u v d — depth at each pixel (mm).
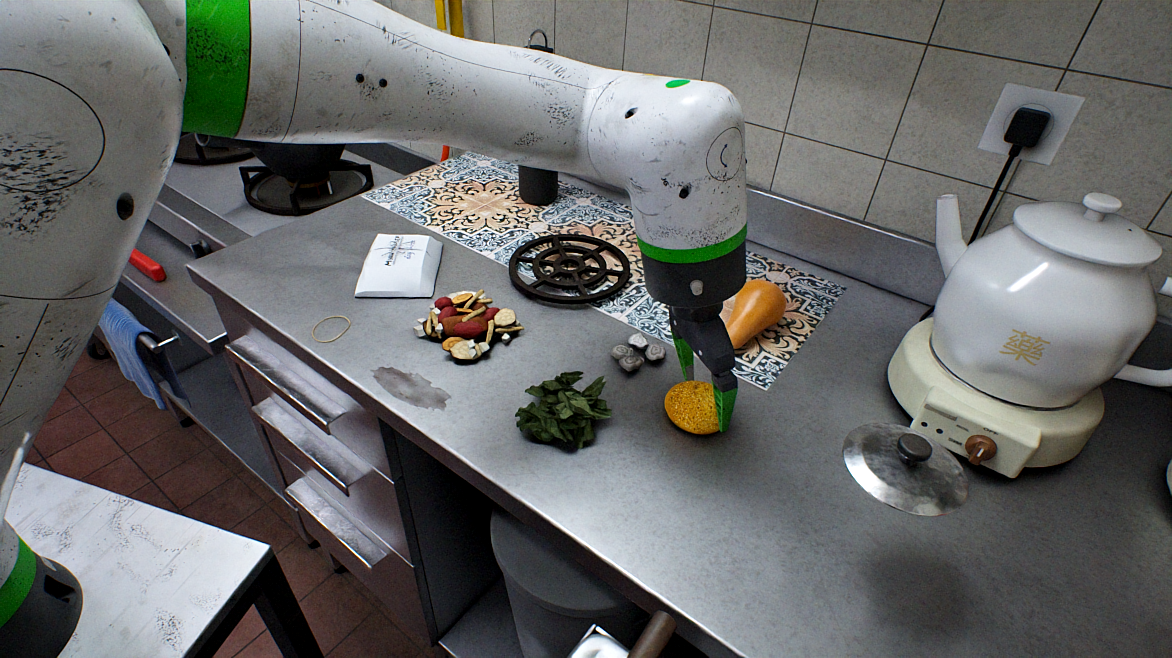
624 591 583
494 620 1241
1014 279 608
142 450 1771
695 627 536
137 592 613
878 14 801
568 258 959
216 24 372
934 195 863
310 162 1215
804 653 518
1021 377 627
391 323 845
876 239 923
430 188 1167
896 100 835
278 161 1198
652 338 840
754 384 774
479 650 1194
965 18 748
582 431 688
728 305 904
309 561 1521
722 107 486
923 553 596
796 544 599
